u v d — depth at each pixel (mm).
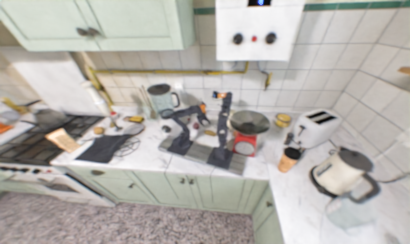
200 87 1041
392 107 667
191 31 707
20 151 902
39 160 839
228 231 1227
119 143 920
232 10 546
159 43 597
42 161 840
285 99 1042
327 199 626
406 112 614
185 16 605
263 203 909
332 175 591
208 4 718
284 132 991
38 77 1050
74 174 984
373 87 759
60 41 631
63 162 828
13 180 935
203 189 978
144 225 1279
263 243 891
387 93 691
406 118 613
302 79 928
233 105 1125
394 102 660
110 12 544
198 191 991
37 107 1330
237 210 1207
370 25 709
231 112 902
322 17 705
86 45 632
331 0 666
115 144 915
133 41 602
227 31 595
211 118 1151
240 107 1130
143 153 869
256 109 1130
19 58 968
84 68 1025
